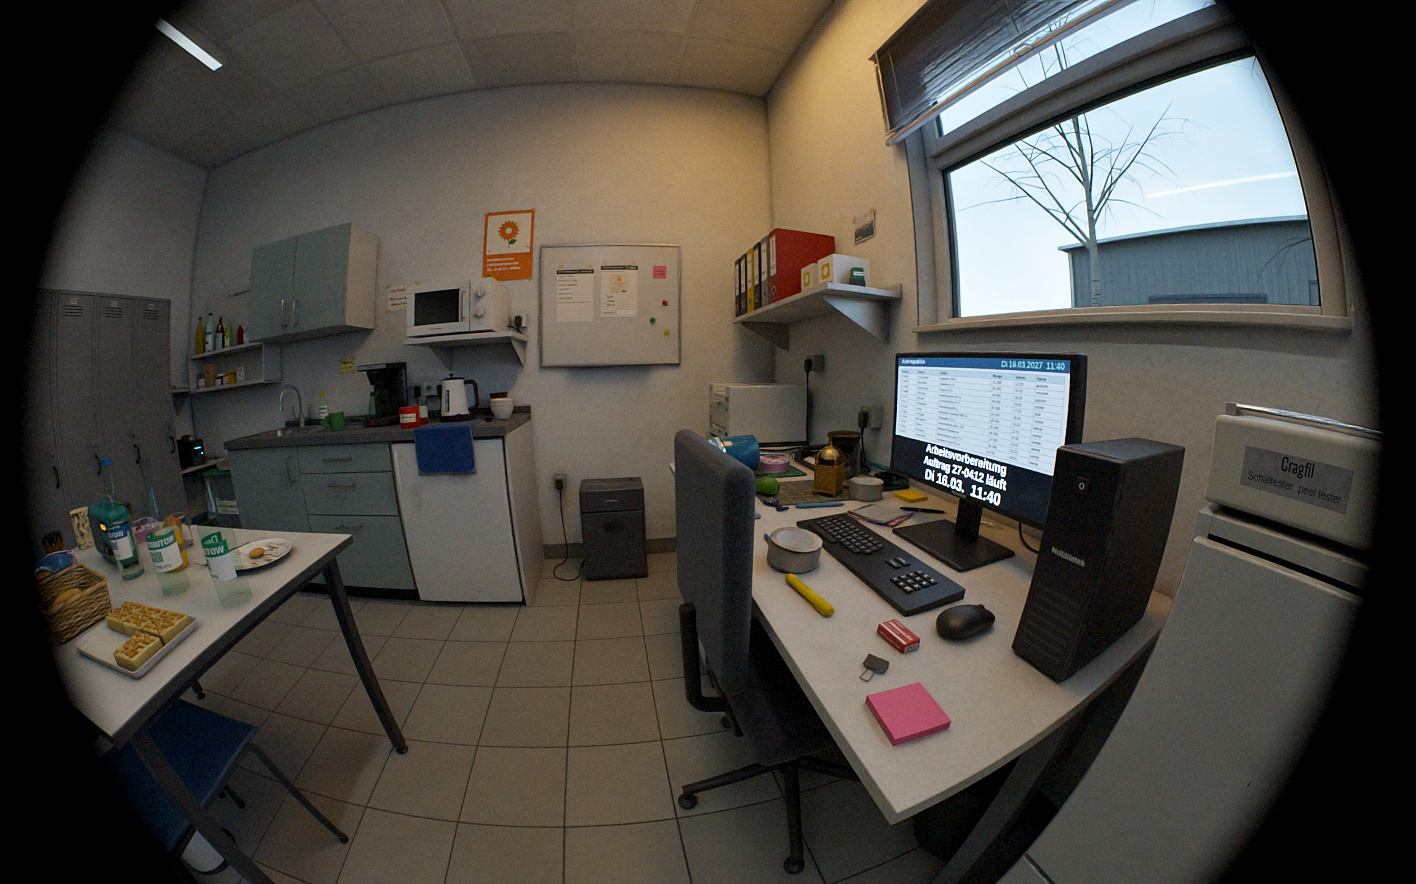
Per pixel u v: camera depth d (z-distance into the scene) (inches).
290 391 74.27
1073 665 14.04
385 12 37.89
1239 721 3.85
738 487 21.30
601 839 29.19
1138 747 7.44
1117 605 14.34
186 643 11.62
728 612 22.61
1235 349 12.48
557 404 90.26
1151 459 12.95
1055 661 14.54
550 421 90.52
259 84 37.48
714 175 88.45
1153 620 15.85
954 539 32.66
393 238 75.23
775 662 34.22
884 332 55.00
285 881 12.02
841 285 49.00
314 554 27.62
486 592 70.66
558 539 95.10
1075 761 21.79
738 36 63.19
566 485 91.46
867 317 54.10
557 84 76.39
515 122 76.41
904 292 50.44
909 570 27.60
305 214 67.34
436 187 75.40
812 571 30.06
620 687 53.52
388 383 74.30
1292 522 4.00
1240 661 4.62
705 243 90.95
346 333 76.23
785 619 23.94
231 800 16.28
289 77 41.17
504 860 24.73
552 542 94.91
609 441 93.99
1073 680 14.04
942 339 44.41
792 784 32.83
